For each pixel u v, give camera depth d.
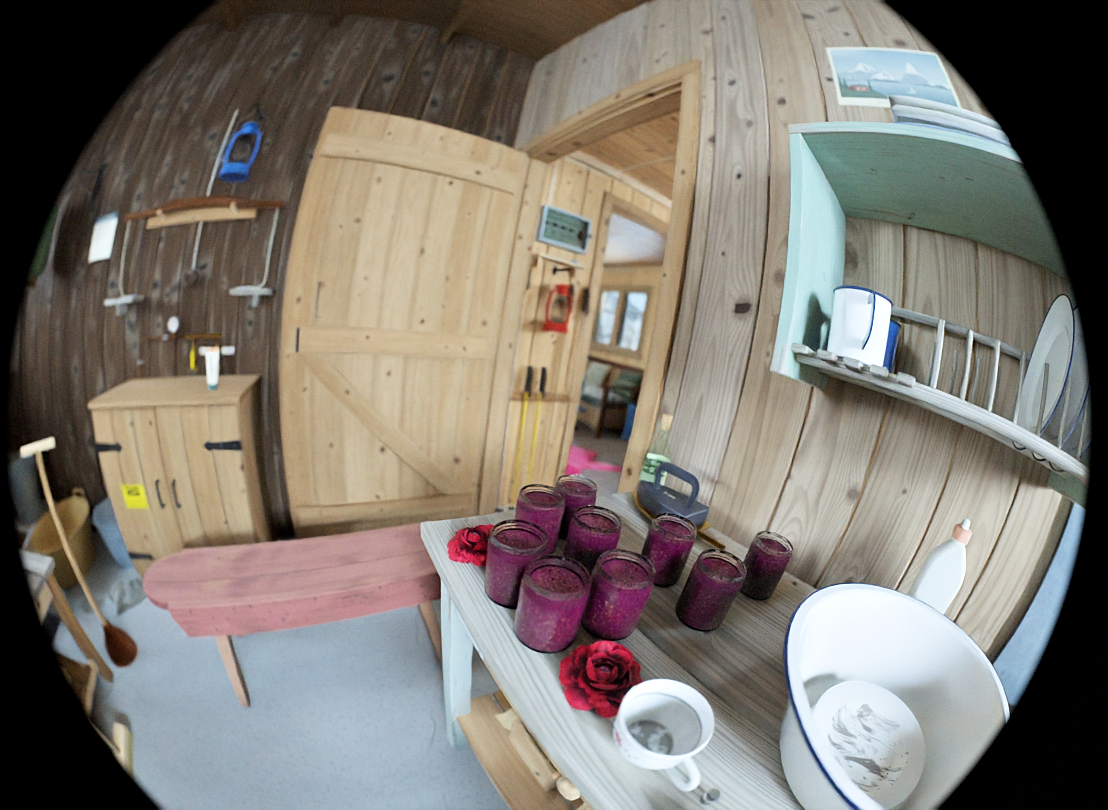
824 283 0.375
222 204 0.798
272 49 0.550
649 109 0.815
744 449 0.639
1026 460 0.155
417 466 1.509
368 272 1.152
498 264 1.441
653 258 3.788
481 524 0.571
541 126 1.228
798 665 0.198
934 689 0.151
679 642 0.365
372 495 1.441
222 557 0.694
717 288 0.668
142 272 0.677
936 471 0.314
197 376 0.998
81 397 0.564
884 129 0.161
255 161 0.833
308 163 0.981
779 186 0.502
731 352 0.654
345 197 0.989
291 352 1.076
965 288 0.237
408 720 0.777
